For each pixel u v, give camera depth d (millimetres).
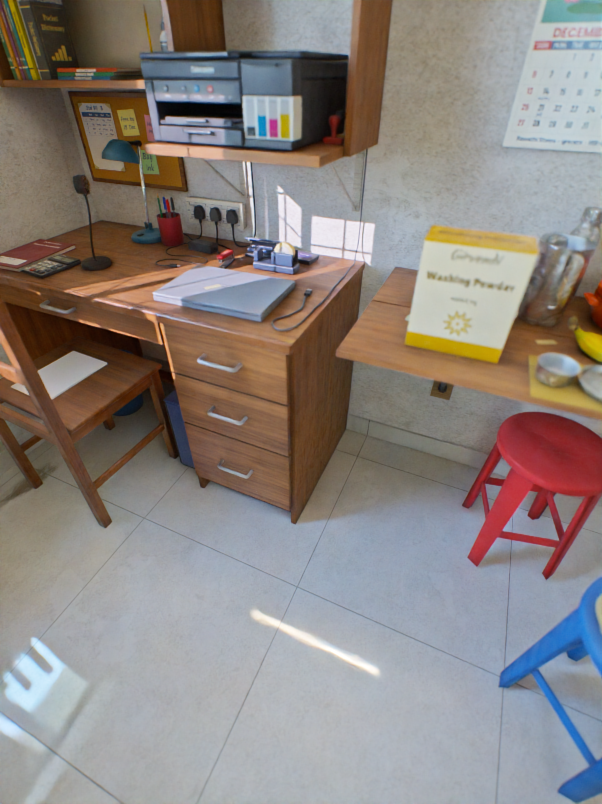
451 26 925
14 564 1307
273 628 1160
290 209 1336
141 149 1417
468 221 1142
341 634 1148
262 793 893
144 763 931
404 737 969
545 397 781
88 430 1223
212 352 1062
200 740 964
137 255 1372
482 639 1137
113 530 1405
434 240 776
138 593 1237
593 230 976
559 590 1245
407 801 883
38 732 973
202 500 1504
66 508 1475
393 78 1025
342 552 1344
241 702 1023
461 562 1316
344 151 953
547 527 1417
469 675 1069
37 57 1153
